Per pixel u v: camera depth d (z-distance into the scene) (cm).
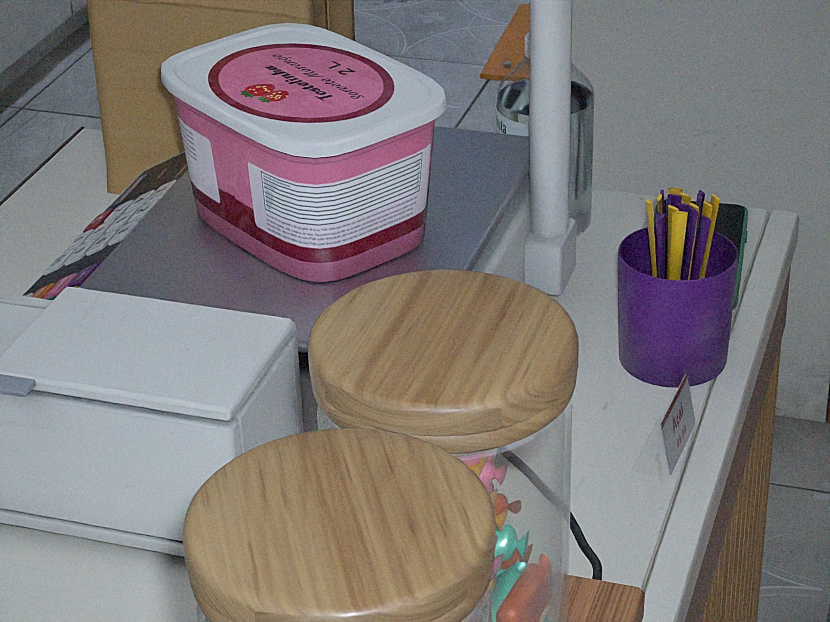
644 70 271.4
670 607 113.5
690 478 124.8
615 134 277.9
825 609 253.9
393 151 123.9
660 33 267.8
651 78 271.7
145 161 160.8
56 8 413.1
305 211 123.3
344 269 126.5
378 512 68.5
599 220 156.1
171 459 112.9
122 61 156.3
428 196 129.4
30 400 114.1
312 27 136.0
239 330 117.2
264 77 129.0
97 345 116.2
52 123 394.7
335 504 69.0
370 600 64.2
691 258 132.1
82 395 112.6
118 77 157.1
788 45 262.8
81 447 114.7
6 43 394.3
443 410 74.4
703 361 133.2
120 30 154.8
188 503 114.3
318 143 119.4
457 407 74.4
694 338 131.8
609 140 278.7
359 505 68.9
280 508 68.9
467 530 67.4
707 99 270.7
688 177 277.8
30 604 115.4
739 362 136.8
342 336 79.1
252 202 126.8
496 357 77.3
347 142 119.9
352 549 66.7
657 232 129.6
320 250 124.9
